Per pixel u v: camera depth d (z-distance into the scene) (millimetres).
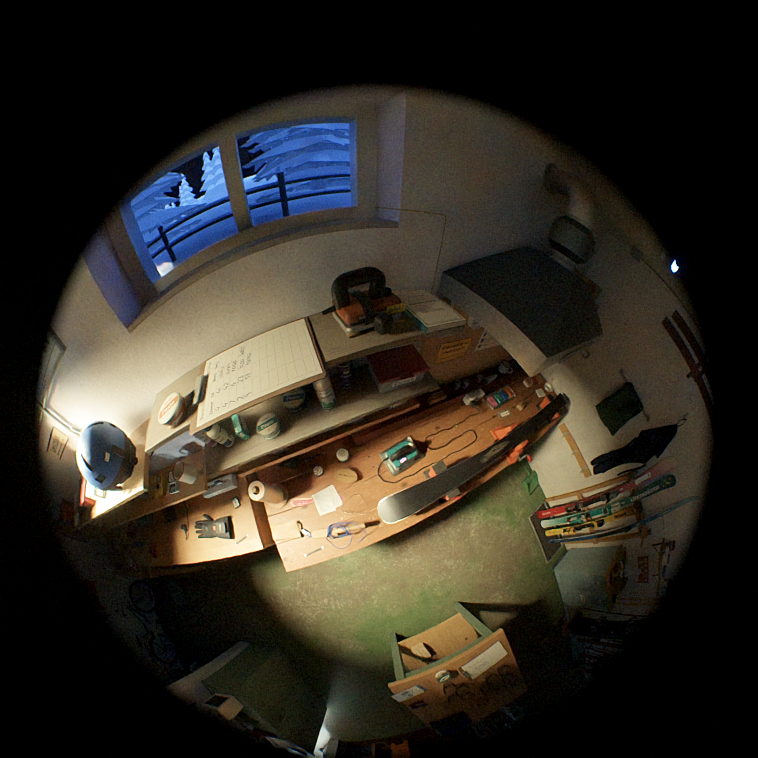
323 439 796
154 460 504
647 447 420
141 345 217
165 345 270
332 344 380
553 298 300
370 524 854
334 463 992
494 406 1139
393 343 390
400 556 1463
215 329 333
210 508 795
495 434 1059
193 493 542
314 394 635
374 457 1010
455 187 212
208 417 294
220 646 717
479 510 1634
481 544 1476
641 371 423
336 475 932
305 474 960
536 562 1300
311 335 391
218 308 298
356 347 375
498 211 271
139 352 223
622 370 583
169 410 269
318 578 1346
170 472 546
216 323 323
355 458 1006
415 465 991
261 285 313
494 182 180
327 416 596
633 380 510
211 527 716
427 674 461
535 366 330
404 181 197
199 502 801
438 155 129
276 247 257
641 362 404
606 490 848
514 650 766
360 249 334
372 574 1384
